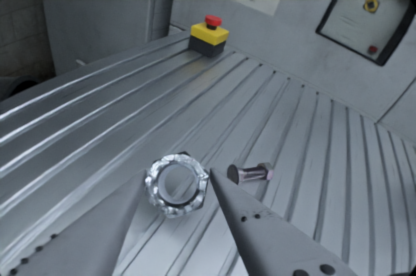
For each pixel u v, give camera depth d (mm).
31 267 56
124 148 256
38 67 1420
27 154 219
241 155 313
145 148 264
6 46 1134
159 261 180
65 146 237
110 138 262
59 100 286
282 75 528
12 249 154
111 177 225
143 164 247
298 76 662
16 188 188
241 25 659
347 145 396
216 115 346
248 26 651
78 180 213
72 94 300
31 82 946
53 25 1108
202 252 194
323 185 307
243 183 262
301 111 424
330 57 586
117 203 106
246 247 80
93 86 324
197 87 392
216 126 327
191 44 497
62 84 310
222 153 290
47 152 225
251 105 394
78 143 245
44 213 181
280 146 349
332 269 59
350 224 255
